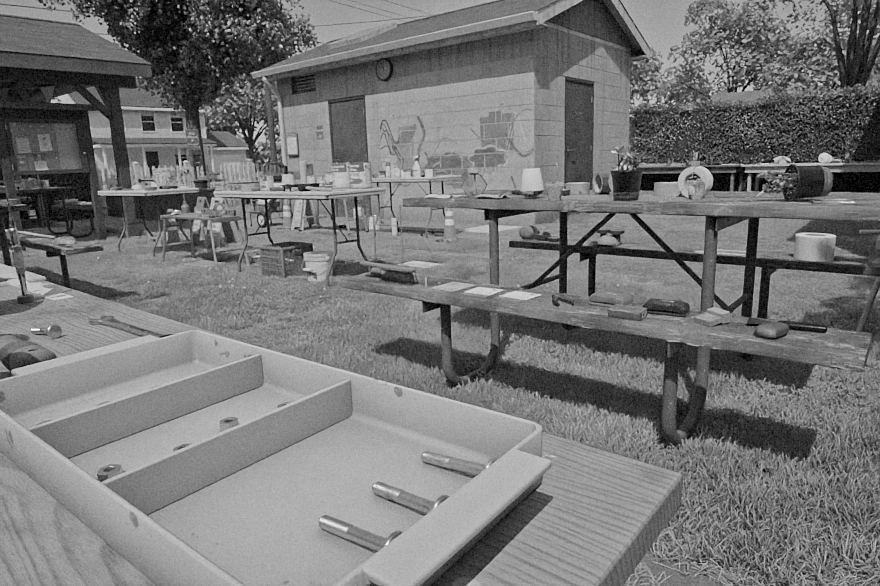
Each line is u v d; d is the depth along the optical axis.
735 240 6.197
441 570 0.228
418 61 8.724
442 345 2.302
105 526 0.250
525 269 4.828
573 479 0.300
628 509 0.272
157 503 0.278
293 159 11.064
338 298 3.949
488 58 7.945
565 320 1.815
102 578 0.236
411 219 9.405
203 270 5.277
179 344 0.477
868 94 7.904
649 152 9.967
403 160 9.280
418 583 0.186
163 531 0.214
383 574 0.188
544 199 2.327
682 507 1.477
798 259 2.555
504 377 2.403
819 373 2.350
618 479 0.298
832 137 8.254
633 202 2.037
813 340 1.460
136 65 7.820
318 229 8.596
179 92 13.972
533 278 4.375
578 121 8.662
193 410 0.391
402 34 9.080
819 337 1.482
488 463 0.284
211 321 3.449
